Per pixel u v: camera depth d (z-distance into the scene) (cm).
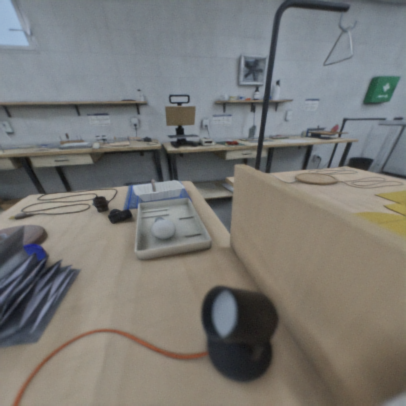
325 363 20.4
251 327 17.2
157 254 40.8
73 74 189.5
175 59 201.3
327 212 16.7
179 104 193.2
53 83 189.7
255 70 218.9
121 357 24.2
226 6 188.0
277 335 26.2
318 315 20.1
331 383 20.1
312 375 22.1
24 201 72.4
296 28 210.6
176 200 64.1
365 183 81.8
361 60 244.5
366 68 251.4
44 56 178.2
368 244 13.8
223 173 287.4
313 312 20.8
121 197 73.8
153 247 44.3
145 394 20.9
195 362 23.5
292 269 23.0
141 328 27.5
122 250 44.0
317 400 20.1
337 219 15.8
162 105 221.3
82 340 26.2
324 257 17.9
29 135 208.1
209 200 262.6
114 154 238.2
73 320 28.8
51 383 22.0
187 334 26.6
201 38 196.8
